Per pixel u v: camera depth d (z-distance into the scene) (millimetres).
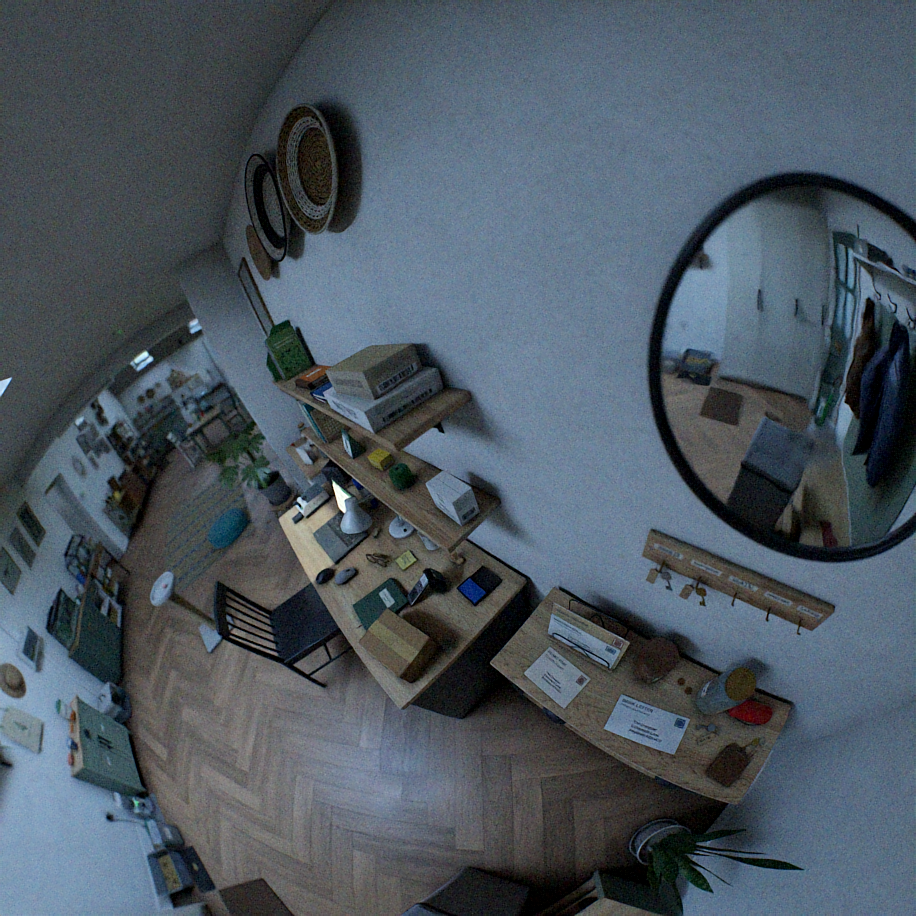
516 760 1063
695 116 122
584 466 576
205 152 488
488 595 1100
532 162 282
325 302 942
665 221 238
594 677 712
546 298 414
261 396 2259
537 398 559
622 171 227
